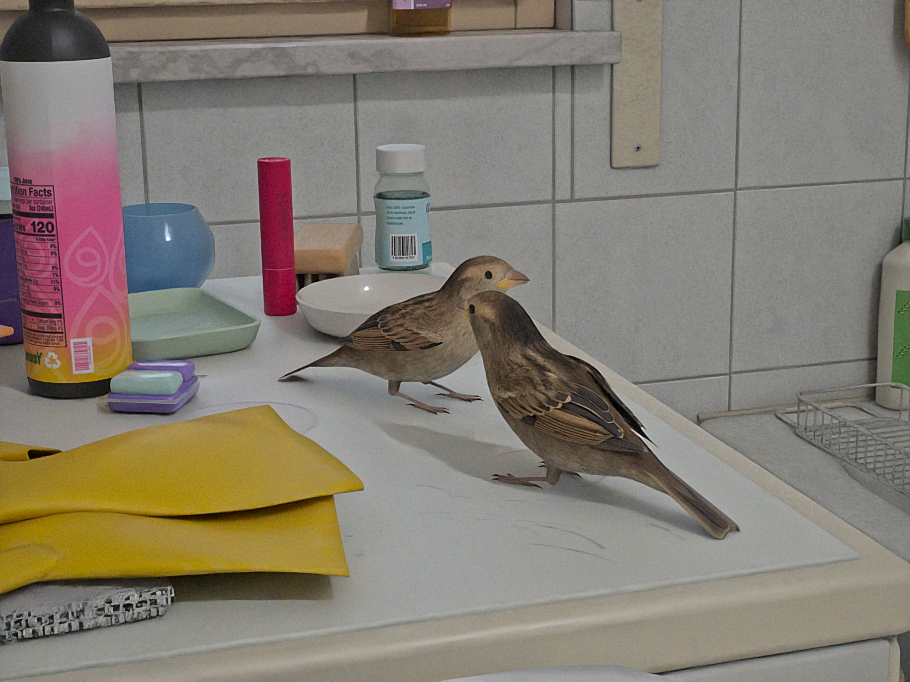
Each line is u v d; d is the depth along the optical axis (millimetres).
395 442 709
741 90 1636
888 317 1706
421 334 741
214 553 536
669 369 1688
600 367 835
